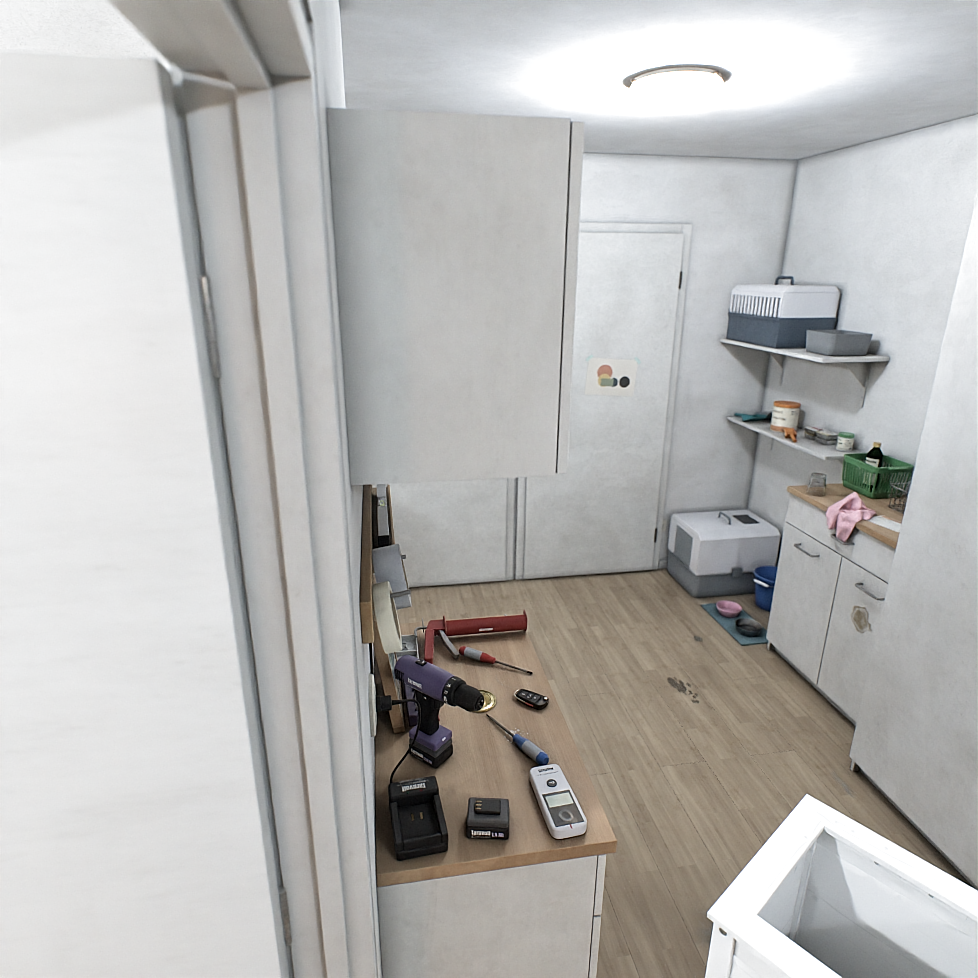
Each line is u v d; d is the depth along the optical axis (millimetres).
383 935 1115
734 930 1087
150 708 652
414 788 1180
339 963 849
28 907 703
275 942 777
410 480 864
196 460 582
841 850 1303
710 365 3802
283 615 693
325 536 673
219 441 615
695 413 3884
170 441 573
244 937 766
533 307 819
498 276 800
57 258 515
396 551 1131
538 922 1168
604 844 1135
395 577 1106
